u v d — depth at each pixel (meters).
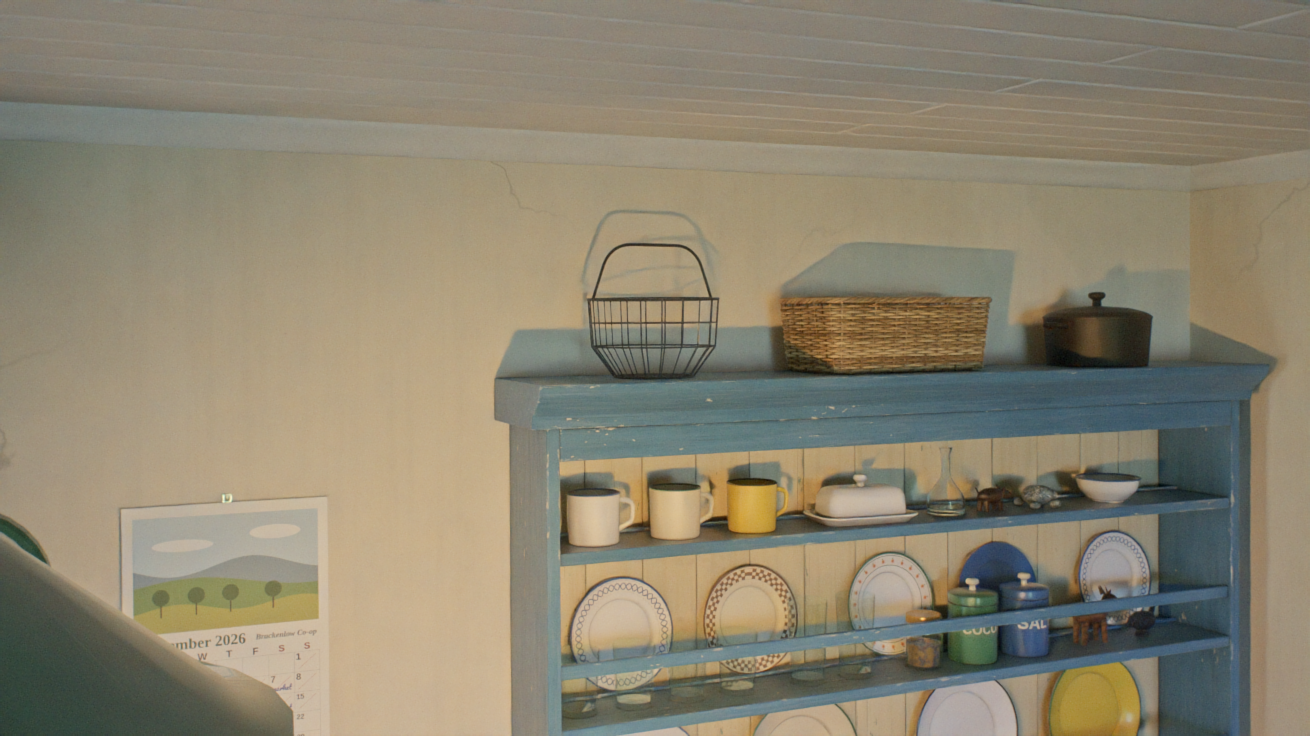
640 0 1.213
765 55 1.477
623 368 2.104
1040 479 2.505
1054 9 1.261
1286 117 1.968
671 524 2.025
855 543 2.338
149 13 1.250
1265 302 2.502
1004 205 2.484
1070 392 2.272
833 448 2.316
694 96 1.743
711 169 2.221
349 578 1.989
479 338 2.069
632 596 2.148
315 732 1.960
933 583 2.406
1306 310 2.415
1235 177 2.546
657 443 1.974
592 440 1.931
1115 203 2.595
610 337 2.159
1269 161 2.444
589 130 2.057
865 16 1.292
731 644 2.219
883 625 2.343
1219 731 2.488
